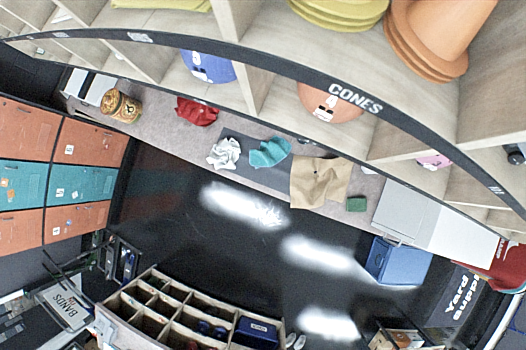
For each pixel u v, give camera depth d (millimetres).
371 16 148
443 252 461
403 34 146
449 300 1712
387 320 1720
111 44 238
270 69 194
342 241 1761
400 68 171
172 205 1773
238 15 140
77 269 1378
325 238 1763
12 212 541
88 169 1251
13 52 406
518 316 1085
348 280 1745
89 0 145
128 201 1773
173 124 894
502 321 1270
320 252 1757
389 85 170
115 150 1533
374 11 146
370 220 877
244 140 889
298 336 1718
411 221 589
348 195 881
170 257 1752
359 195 881
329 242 1761
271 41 172
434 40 132
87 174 1252
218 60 345
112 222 1763
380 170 425
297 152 888
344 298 1737
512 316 1204
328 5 145
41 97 808
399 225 648
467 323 1690
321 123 429
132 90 902
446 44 126
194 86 432
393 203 745
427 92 170
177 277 1744
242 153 884
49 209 885
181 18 173
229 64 363
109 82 849
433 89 170
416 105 170
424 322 1710
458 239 462
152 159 1789
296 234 1764
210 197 1776
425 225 511
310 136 428
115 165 1598
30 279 836
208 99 431
